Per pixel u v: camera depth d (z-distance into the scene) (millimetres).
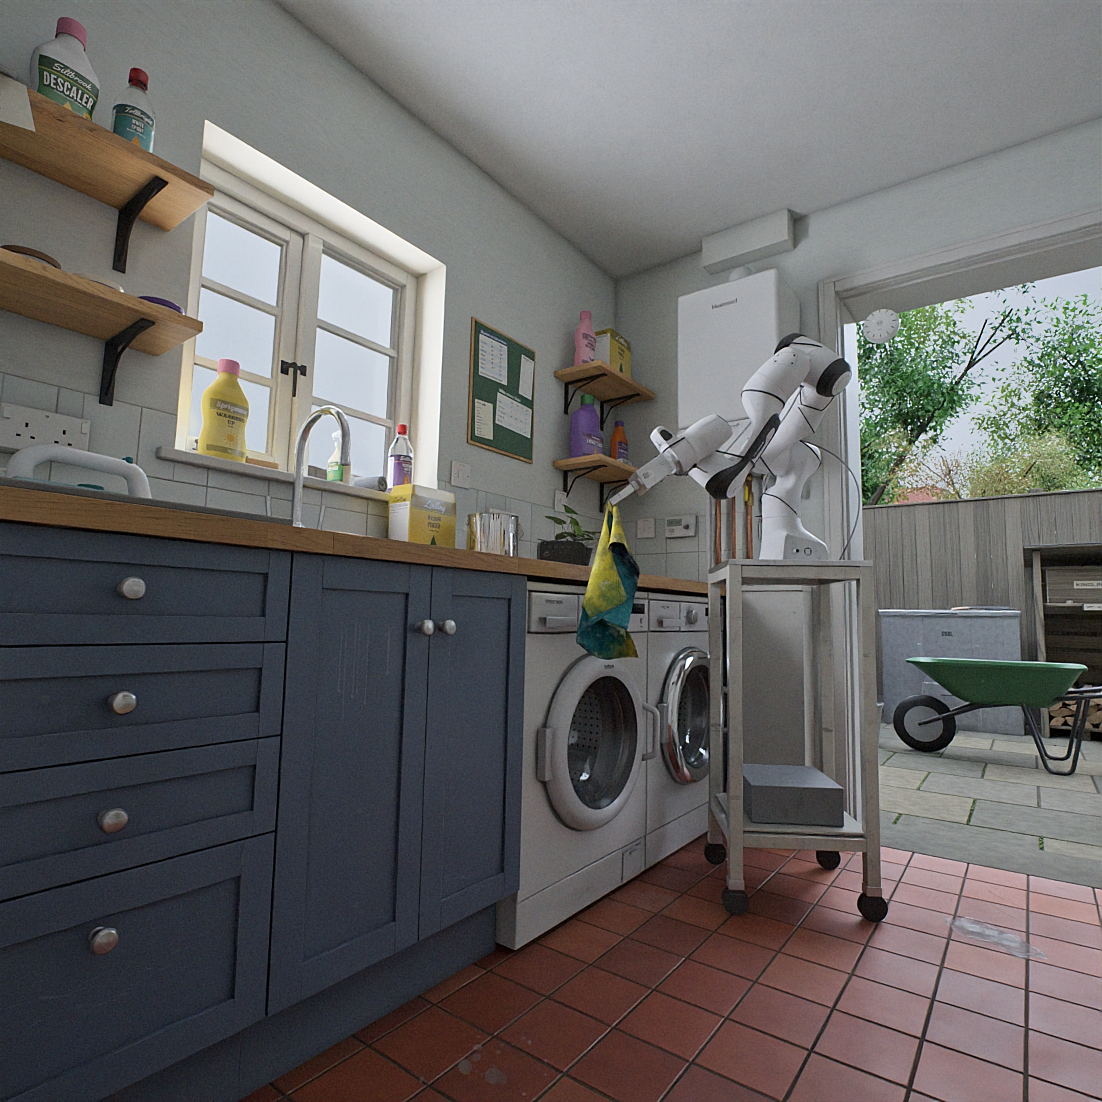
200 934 894
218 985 910
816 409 1781
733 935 1551
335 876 1072
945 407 18397
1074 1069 1081
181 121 1489
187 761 885
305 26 1769
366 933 1113
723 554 2640
